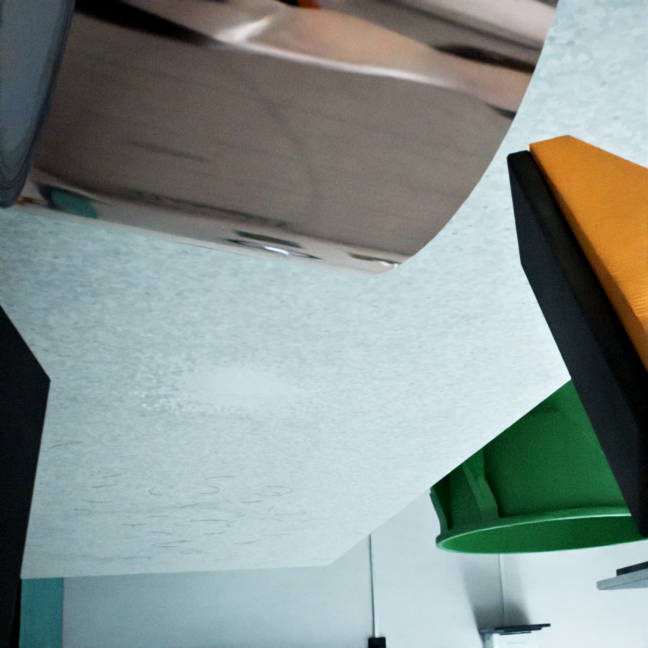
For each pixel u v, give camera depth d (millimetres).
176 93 97
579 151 70
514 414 585
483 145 116
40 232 305
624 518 2428
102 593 3255
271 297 373
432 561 3714
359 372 476
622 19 226
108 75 93
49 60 97
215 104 99
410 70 105
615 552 4019
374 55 102
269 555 1152
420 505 3755
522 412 582
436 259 351
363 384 497
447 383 508
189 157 105
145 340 407
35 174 104
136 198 111
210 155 105
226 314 386
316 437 599
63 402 483
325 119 105
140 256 328
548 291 69
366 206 119
